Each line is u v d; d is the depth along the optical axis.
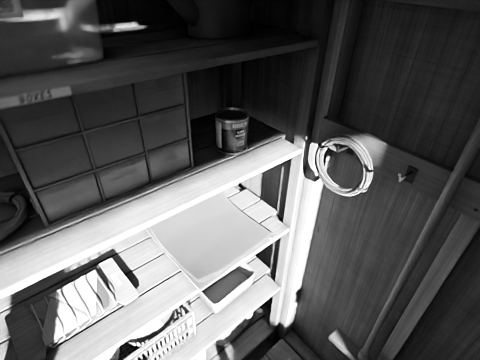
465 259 0.864
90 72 0.541
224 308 1.383
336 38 0.842
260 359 1.587
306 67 0.908
